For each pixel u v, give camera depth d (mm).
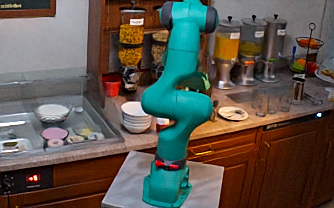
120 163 1904
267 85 2692
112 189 1522
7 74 2243
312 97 2483
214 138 2102
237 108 2287
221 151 2152
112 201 1452
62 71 2369
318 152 2519
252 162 2274
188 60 1441
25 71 2280
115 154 1879
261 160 2293
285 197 2507
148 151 1951
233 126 2113
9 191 1711
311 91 2620
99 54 2219
